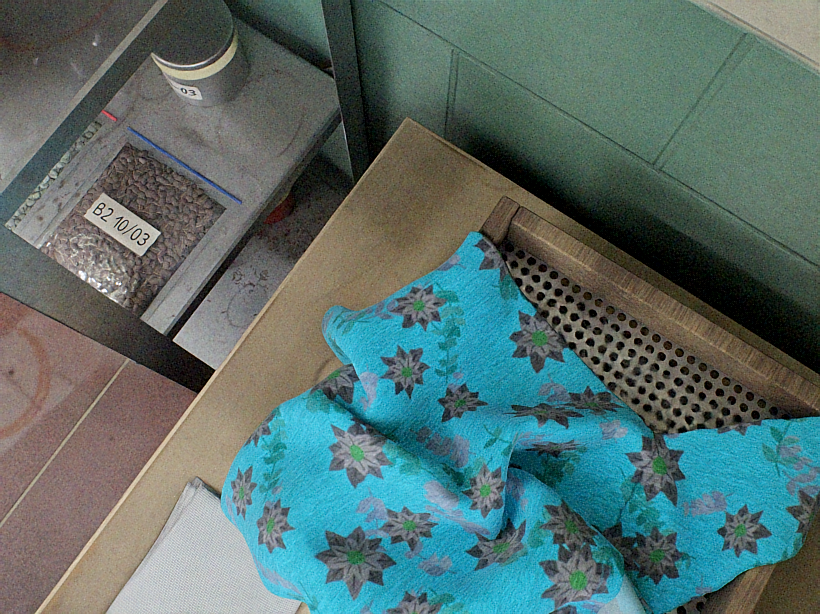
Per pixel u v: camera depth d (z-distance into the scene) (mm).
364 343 559
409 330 564
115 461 1582
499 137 781
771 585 673
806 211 583
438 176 765
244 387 715
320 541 532
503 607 494
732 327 729
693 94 548
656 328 609
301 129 821
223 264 793
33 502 1562
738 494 564
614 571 506
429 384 575
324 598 518
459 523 548
